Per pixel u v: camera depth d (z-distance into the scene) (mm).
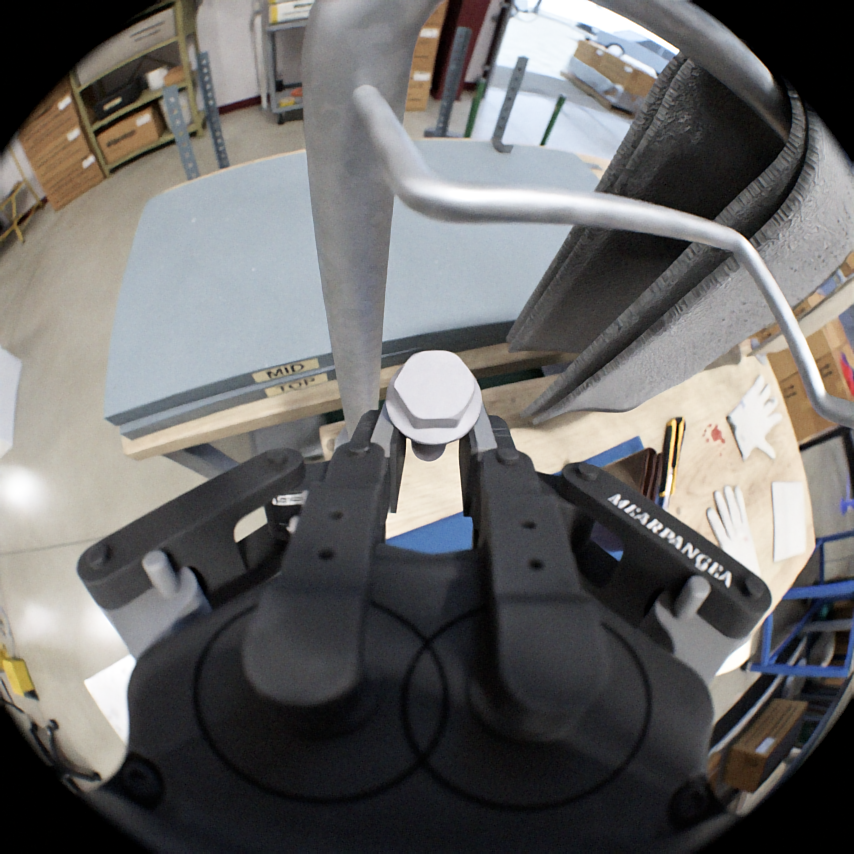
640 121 100
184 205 441
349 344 153
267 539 84
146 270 395
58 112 647
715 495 403
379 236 99
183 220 430
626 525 64
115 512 1031
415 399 93
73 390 1127
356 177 74
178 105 445
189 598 51
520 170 553
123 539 50
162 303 383
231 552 67
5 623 665
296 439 1022
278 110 1650
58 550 916
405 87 55
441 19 1224
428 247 454
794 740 496
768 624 1007
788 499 429
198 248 415
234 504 66
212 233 425
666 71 67
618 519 66
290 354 383
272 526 83
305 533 52
